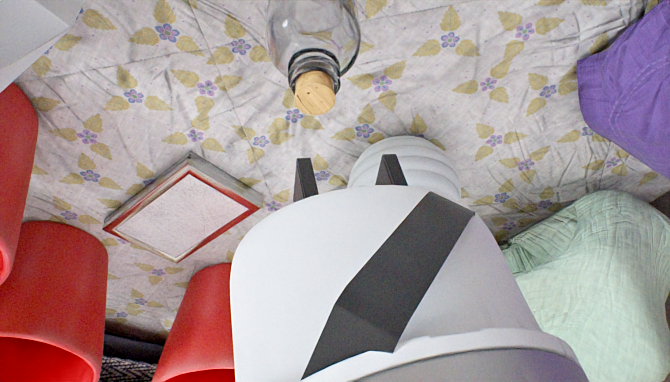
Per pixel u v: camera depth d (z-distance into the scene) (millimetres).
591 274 352
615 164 397
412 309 98
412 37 303
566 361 103
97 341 365
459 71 324
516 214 431
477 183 399
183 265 447
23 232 378
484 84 333
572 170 398
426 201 136
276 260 126
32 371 400
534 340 101
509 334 99
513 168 390
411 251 114
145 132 336
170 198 364
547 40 313
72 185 366
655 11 291
